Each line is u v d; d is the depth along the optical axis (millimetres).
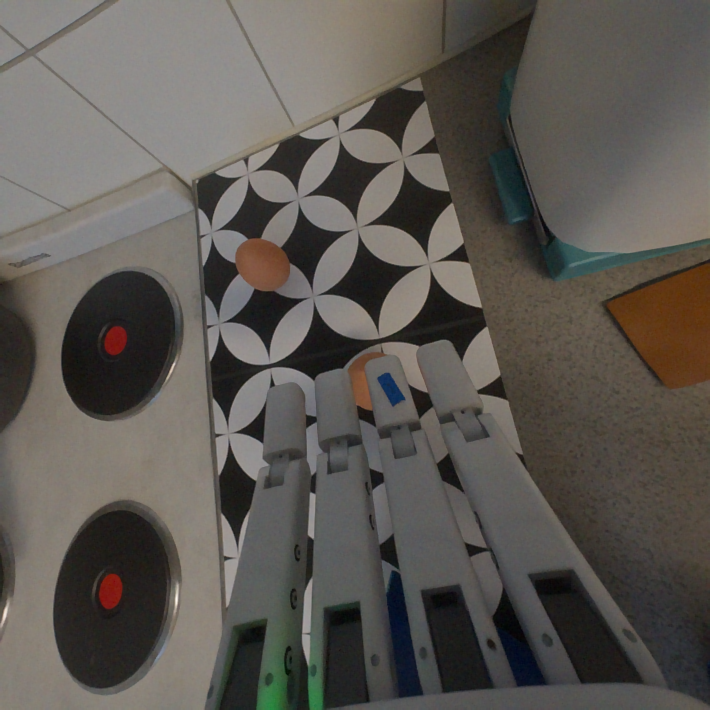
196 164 347
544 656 51
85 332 392
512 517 66
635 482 197
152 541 312
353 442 102
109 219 368
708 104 108
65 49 243
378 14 247
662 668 184
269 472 98
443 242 254
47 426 396
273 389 119
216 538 300
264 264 251
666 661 184
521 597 56
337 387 111
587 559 198
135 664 296
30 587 360
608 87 131
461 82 275
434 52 279
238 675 60
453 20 261
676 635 184
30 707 332
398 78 291
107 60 251
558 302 224
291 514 82
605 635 51
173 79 266
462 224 255
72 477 370
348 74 283
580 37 142
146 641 296
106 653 307
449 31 267
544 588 63
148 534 315
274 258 256
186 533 311
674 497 191
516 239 240
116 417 358
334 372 116
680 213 150
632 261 206
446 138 271
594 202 159
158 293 364
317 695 54
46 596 351
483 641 53
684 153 122
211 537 301
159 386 346
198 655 287
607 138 137
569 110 155
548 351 221
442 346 109
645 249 184
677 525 189
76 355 390
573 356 216
